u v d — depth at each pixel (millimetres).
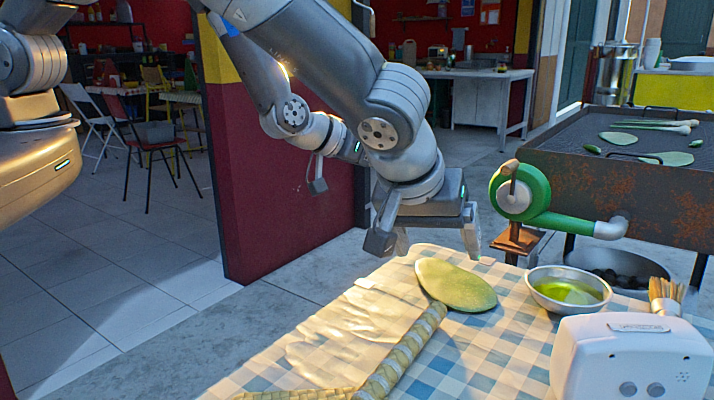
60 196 3473
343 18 362
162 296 2060
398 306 571
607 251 1689
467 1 5533
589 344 354
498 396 423
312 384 443
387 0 6189
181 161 4444
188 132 5908
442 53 5798
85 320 1885
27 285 2171
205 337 1766
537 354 478
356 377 451
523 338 504
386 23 6299
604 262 1697
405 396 425
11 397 1395
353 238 2633
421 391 431
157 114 6751
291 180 2255
